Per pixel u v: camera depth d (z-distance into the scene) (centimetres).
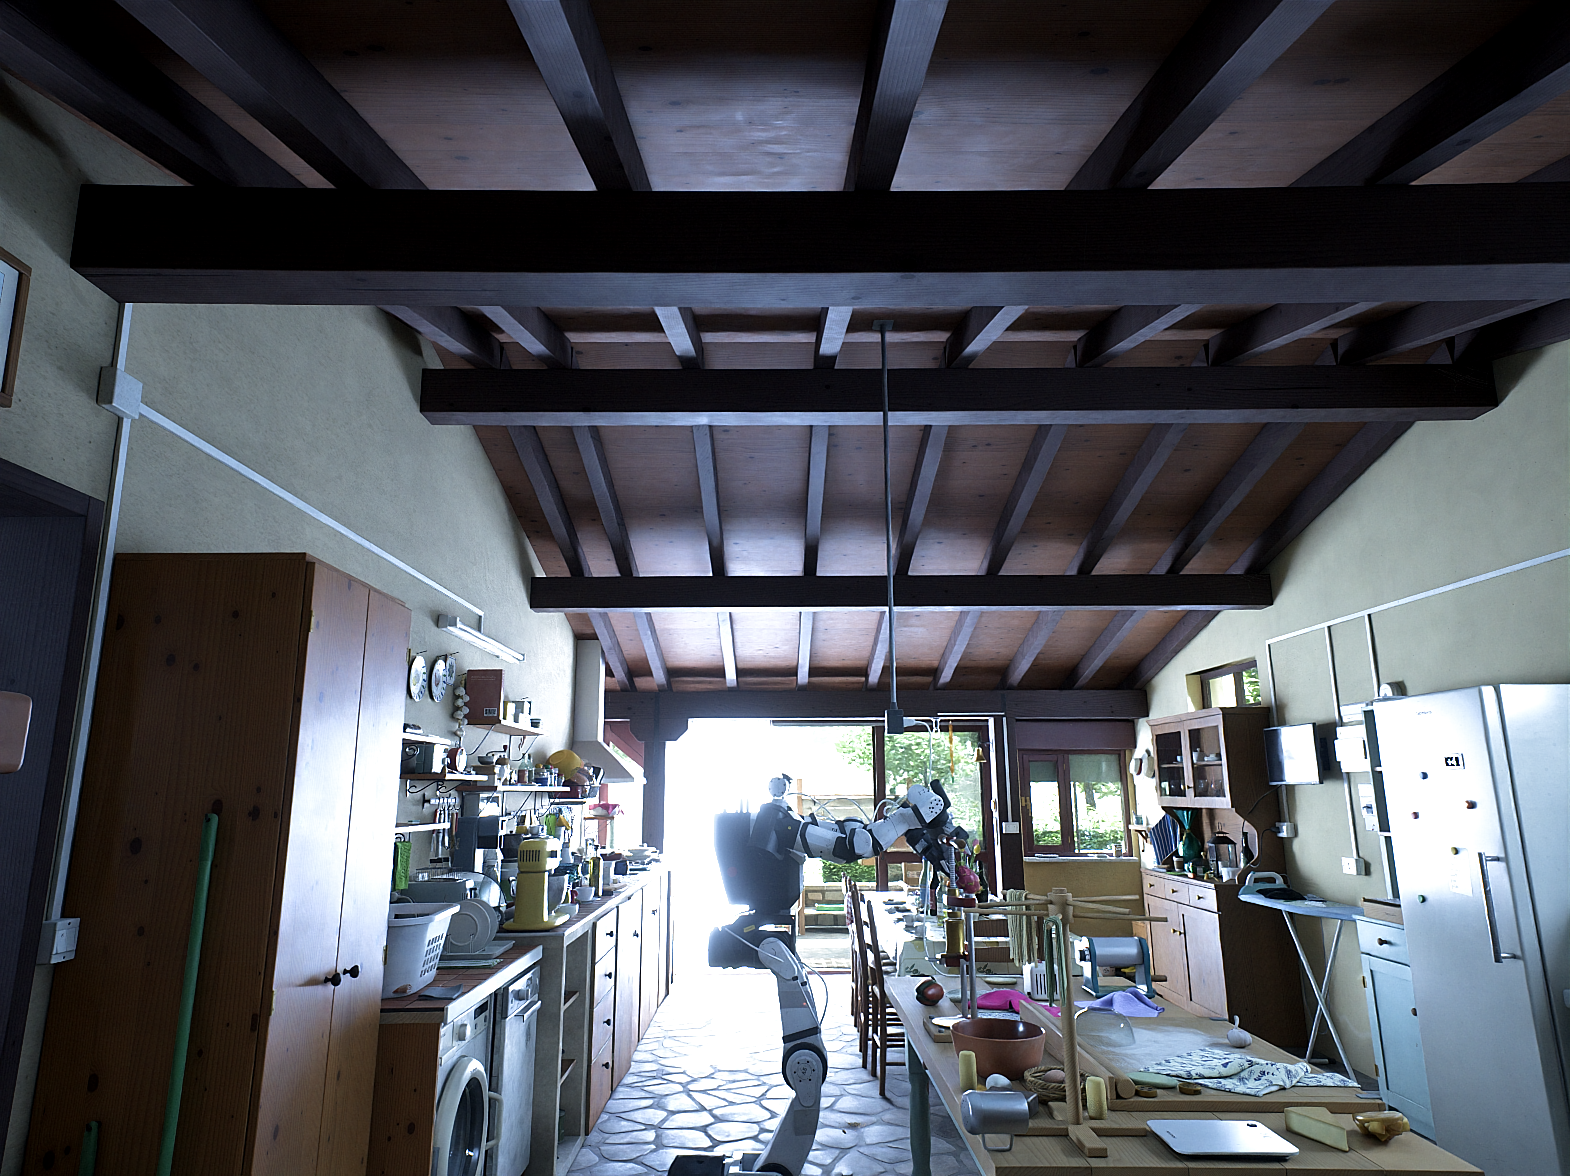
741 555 626.7
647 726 807.7
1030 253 219.2
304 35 184.6
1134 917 194.8
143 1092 206.5
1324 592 556.2
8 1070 198.1
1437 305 373.8
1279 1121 200.2
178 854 215.9
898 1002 310.5
